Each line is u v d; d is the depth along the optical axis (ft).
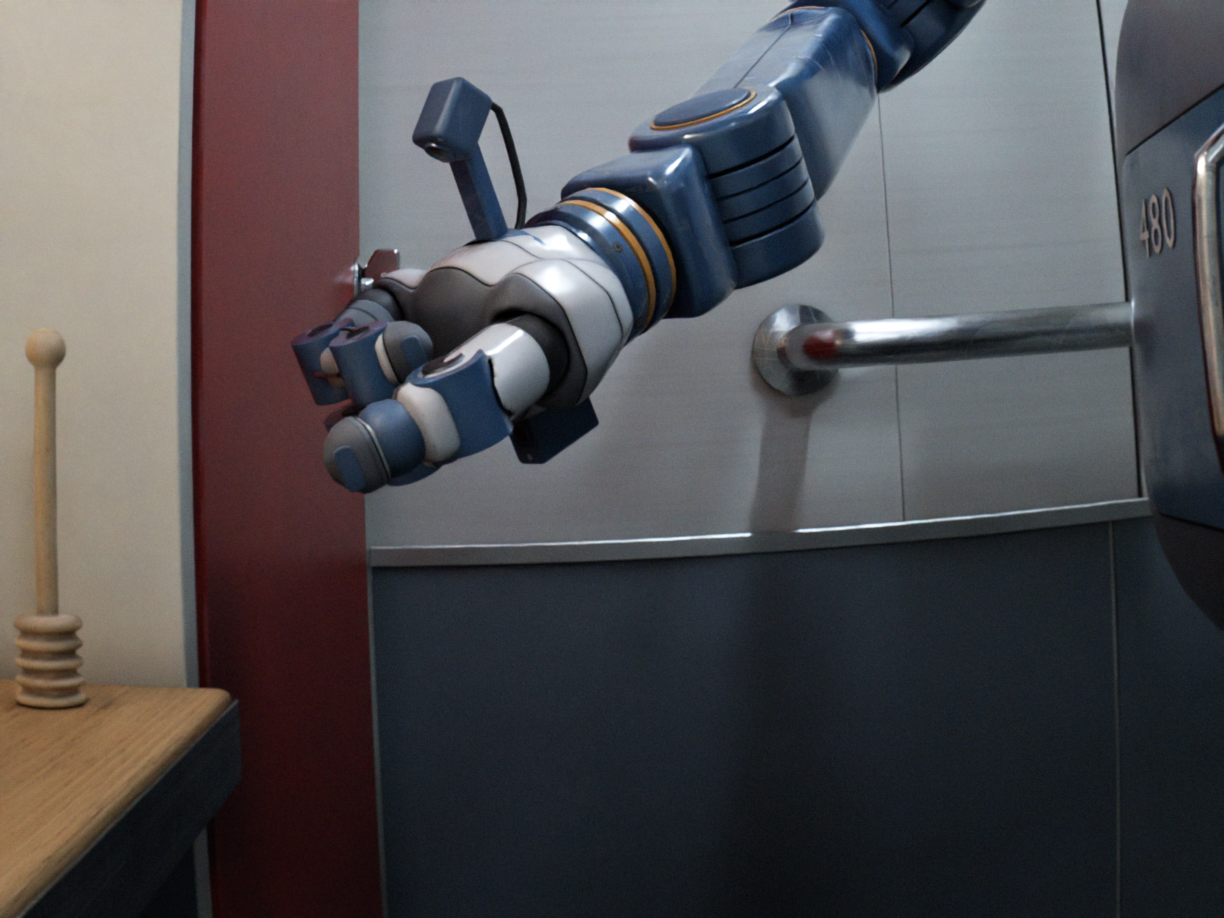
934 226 3.560
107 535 1.472
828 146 2.289
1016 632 3.313
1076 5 3.722
